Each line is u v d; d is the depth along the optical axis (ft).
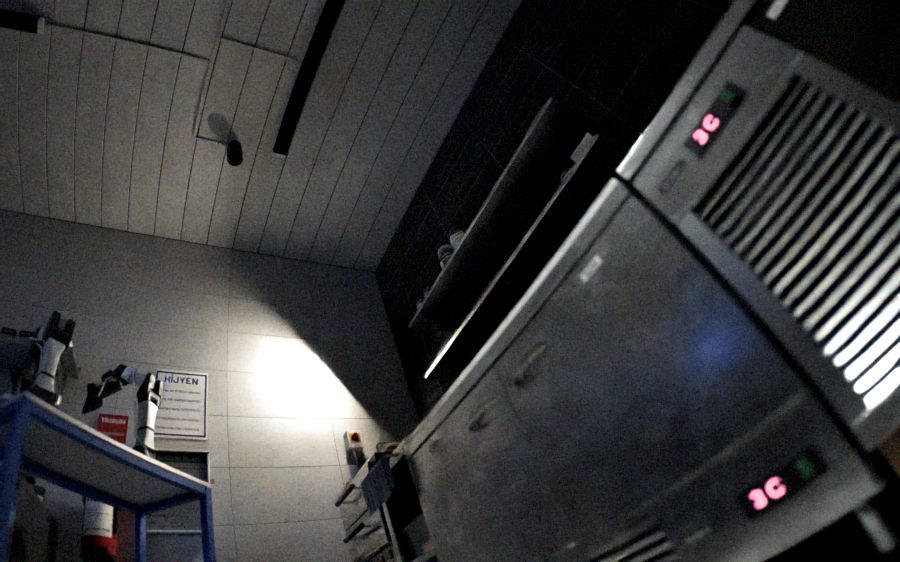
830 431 1.455
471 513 3.455
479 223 6.600
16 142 6.036
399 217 10.936
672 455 2.115
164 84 6.755
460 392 3.854
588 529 2.460
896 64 1.302
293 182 9.237
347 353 9.280
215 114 7.555
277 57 7.270
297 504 6.212
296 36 7.127
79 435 2.824
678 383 2.181
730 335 1.974
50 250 6.875
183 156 7.855
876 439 1.270
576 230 3.003
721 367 1.985
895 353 1.292
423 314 7.675
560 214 5.396
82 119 6.447
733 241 3.299
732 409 1.888
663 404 2.233
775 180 1.894
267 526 5.685
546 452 2.903
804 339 1.647
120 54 6.033
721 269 2.077
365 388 8.791
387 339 10.226
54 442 2.888
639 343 2.445
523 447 3.101
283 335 8.752
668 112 2.441
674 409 2.169
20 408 2.331
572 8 6.655
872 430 1.295
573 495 2.625
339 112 8.497
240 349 7.925
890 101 1.346
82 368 5.779
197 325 7.774
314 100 8.129
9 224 6.599
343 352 9.244
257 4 6.469
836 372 1.489
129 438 5.485
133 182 7.751
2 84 5.246
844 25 1.509
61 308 6.244
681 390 2.157
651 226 2.492
